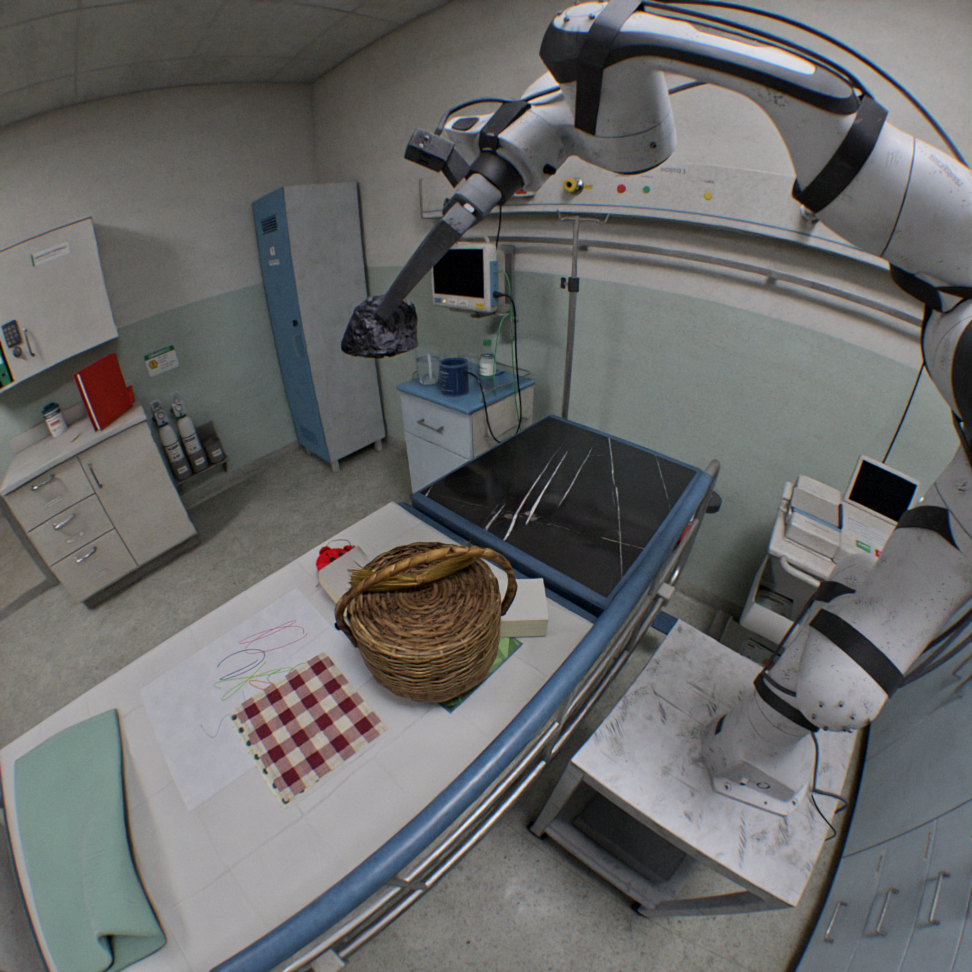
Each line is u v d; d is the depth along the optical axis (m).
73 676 1.328
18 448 1.417
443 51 1.209
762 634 1.023
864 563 0.357
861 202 0.164
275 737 0.562
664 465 1.215
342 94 1.678
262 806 0.466
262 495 2.572
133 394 1.784
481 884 0.894
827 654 0.292
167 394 2.099
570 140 0.317
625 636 0.647
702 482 0.699
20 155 0.791
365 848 0.431
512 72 1.120
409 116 1.524
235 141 1.676
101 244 1.416
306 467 2.844
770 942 0.565
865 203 0.162
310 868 0.397
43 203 1.041
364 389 2.658
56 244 1.070
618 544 0.936
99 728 0.496
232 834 0.420
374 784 0.515
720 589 1.638
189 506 2.470
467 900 0.851
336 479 2.702
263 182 1.949
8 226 0.941
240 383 2.464
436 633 0.536
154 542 1.874
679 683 0.651
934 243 0.137
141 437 1.650
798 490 0.959
